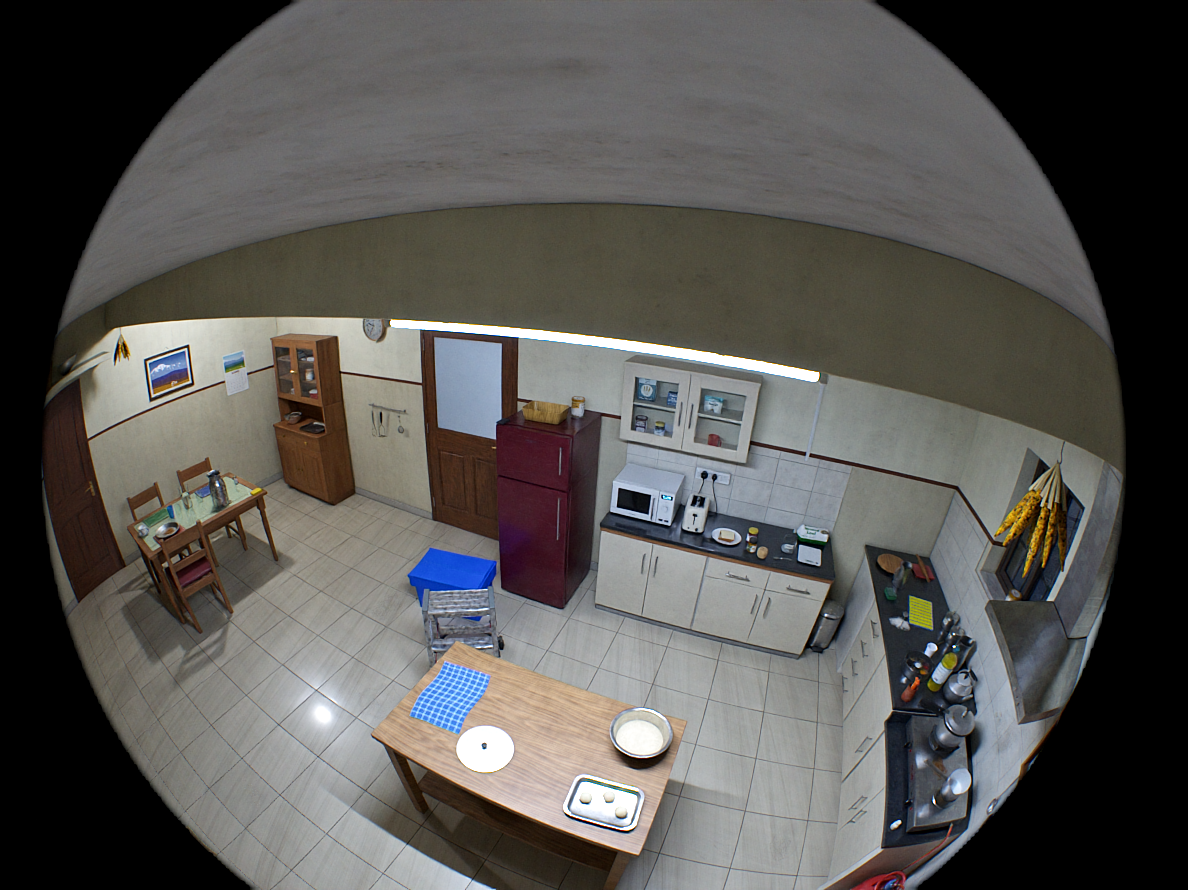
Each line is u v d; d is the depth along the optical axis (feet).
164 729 6.044
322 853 5.141
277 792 6.053
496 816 6.106
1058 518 2.352
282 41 0.363
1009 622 3.990
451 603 8.627
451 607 8.523
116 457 10.028
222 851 3.788
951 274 2.112
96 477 9.153
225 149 0.824
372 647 10.251
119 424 10.004
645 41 0.559
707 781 7.550
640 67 0.676
